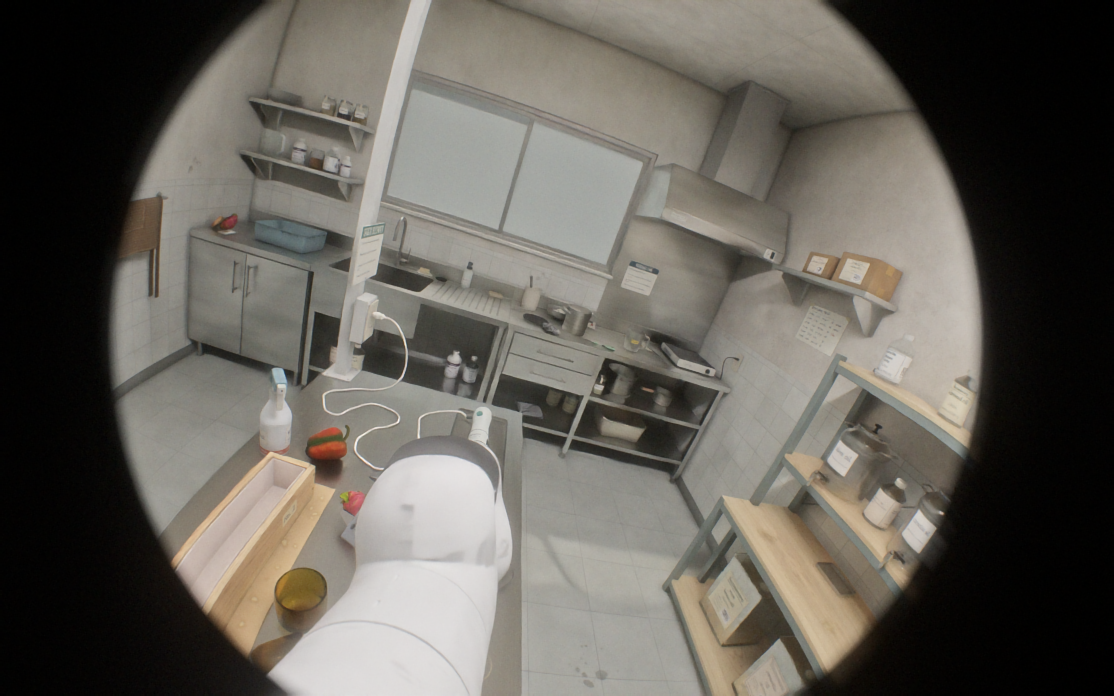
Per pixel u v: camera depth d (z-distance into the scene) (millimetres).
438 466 217
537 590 1649
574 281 2831
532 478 2371
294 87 2275
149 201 1507
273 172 2450
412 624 132
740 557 1595
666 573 1964
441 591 163
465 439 261
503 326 2294
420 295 2225
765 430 2115
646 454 2705
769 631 1619
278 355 2282
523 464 2470
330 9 2121
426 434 1078
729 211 2278
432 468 213
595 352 2383
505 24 2239
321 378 1151
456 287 2639
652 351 2755
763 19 1473
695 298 2919
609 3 1827
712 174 2350
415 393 1254
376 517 190
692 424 2640
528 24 2246
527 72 2348
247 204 2461
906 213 1533
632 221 2699
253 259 2075
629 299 2894
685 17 1716
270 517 585
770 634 1606
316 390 1087
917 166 1485
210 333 2206
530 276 2588
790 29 1452
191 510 604
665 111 2466
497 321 2281
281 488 723
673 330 2999
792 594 1192
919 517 970
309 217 2571
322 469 830
